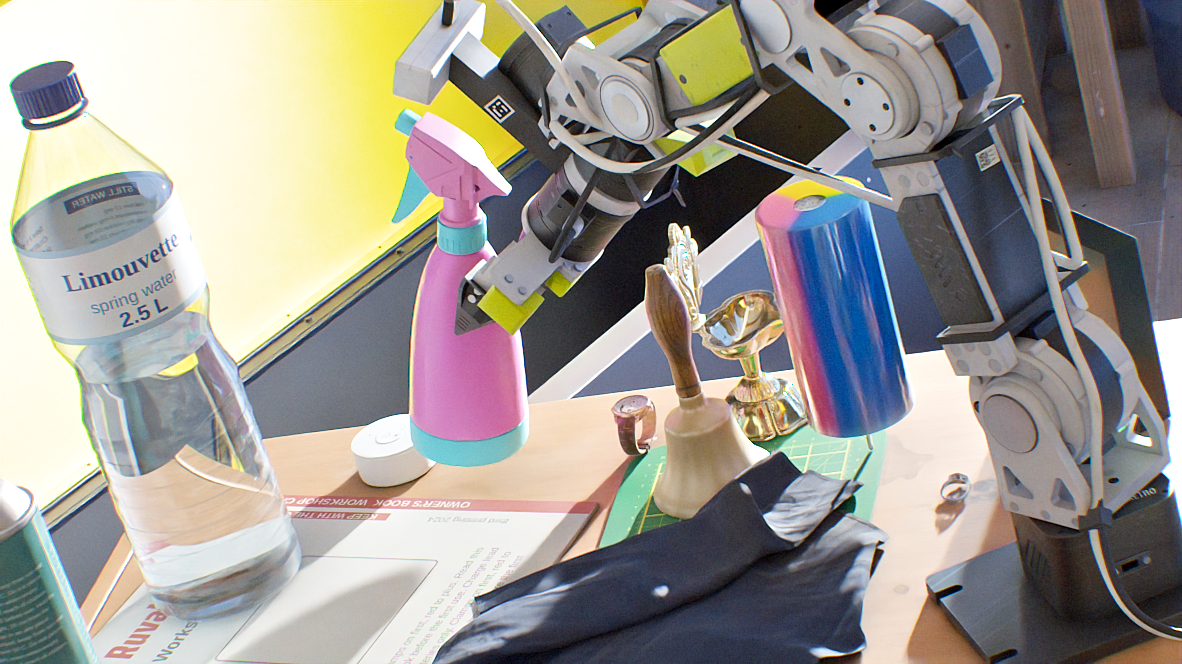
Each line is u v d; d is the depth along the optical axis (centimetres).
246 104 343.1
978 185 168.1
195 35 336.3
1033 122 442.5
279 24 345.5
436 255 197.7
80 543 330.0
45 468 327.1
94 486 326.5
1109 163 429.7
